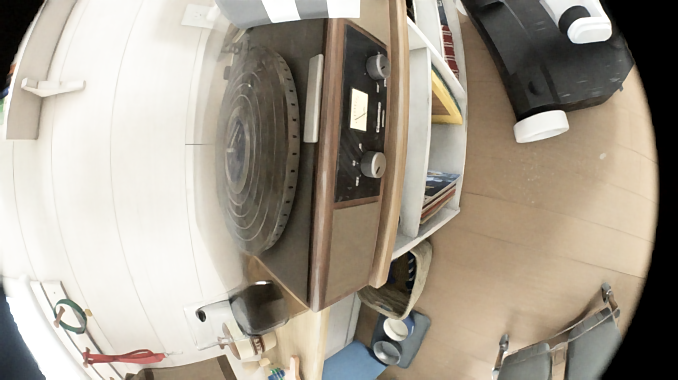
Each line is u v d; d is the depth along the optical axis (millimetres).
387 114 222
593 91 144
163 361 389
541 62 260
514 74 332
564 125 256
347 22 160
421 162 366
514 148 497
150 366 350
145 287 376
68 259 207
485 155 586
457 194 623
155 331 386
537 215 439
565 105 253
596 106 187
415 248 671
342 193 191
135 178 347
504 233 538
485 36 379
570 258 311
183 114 402
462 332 624
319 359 347
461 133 593
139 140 340
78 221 239
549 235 396
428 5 366
